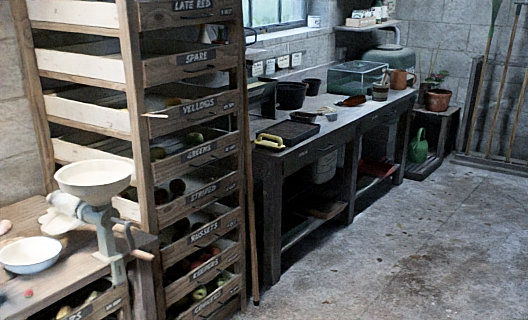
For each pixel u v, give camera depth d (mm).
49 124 2161
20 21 1890
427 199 3867
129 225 1594
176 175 1954
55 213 1749
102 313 1812
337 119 3057
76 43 2111
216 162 2735
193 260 2345
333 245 3239
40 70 1991
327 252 3161
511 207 3750
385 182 4156
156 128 1809
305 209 3211
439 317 2593
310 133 2726
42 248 1719
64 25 1826
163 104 2183
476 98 4348
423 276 2928
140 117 1749
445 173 4338
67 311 1752
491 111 4567
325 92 3673
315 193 3516
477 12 4342
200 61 1901
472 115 4610
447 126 4821
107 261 1684
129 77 1688
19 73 2002
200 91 2216
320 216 3167
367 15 3890
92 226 1922
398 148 3981
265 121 3012
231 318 2577
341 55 3944
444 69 4650
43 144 2092
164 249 2009
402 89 3741
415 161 4347
